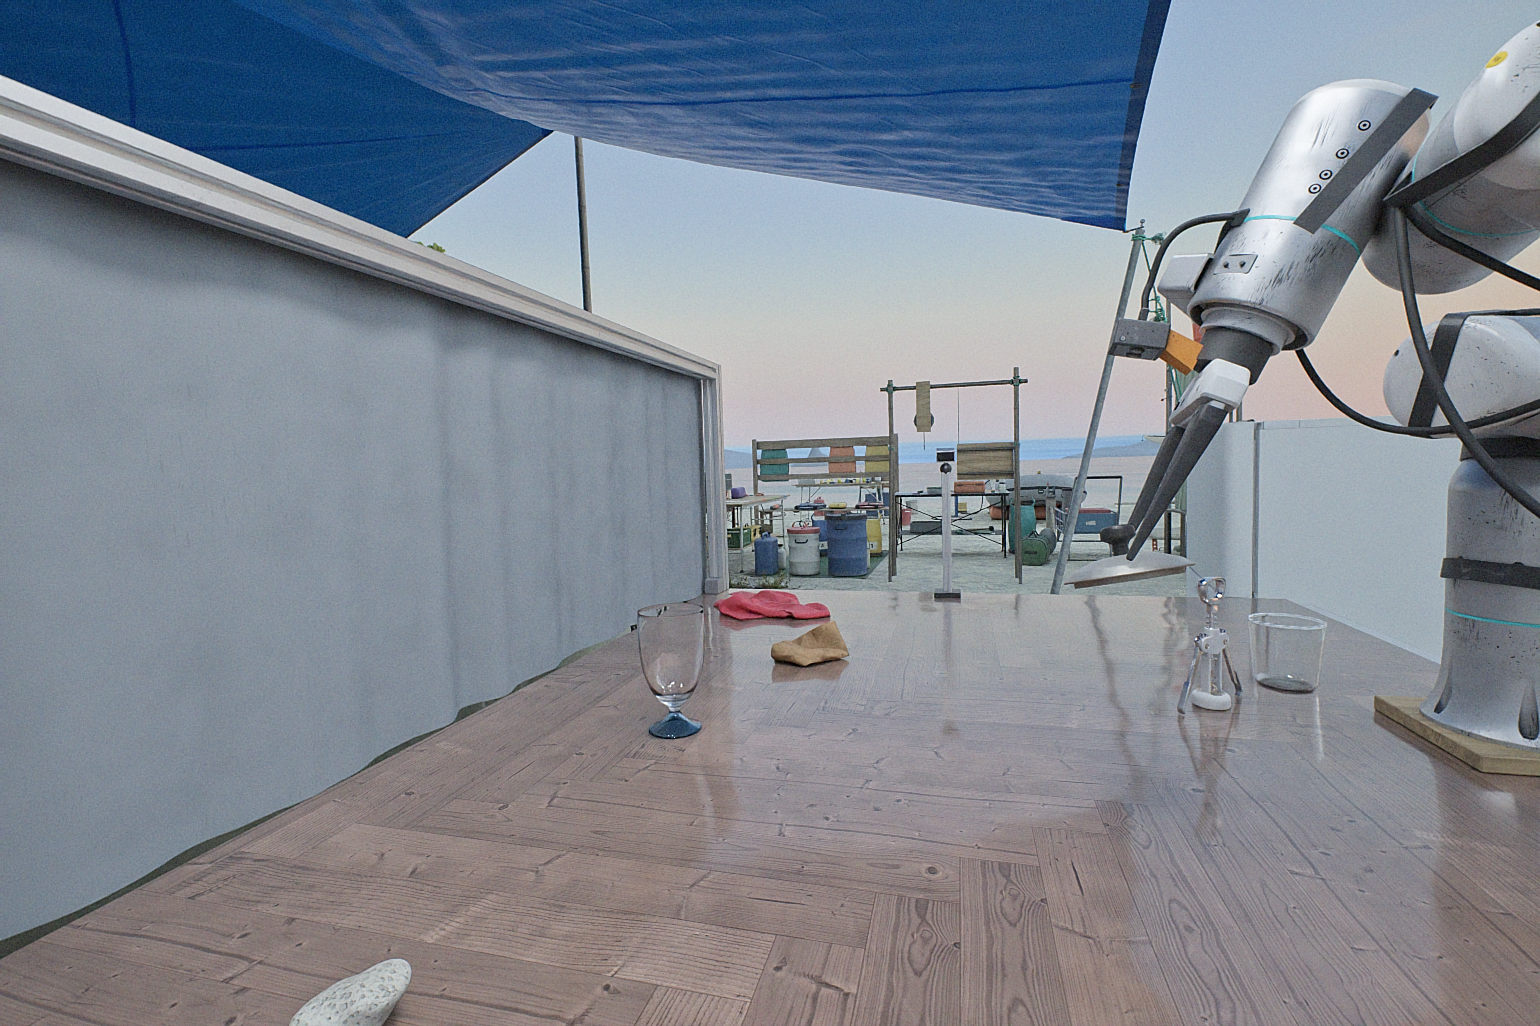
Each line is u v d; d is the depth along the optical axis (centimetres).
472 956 44.9
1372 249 56.2
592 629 124.5
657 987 41.7
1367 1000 39.1
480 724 86.7
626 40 164.0
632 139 260.6
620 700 94.2
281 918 49.4
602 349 127.6
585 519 122.6
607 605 128.3
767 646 120.2
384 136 345.8
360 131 334.8
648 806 64.2
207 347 60.6
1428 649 151.0
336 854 57.6
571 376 118.9
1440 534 148.9
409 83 322.5
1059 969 42.2
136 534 55.6
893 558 650.0
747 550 888.4
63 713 50.4
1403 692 88.2
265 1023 39.8
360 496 76.1
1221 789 64.2
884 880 51.7
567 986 42.0
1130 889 49.8
